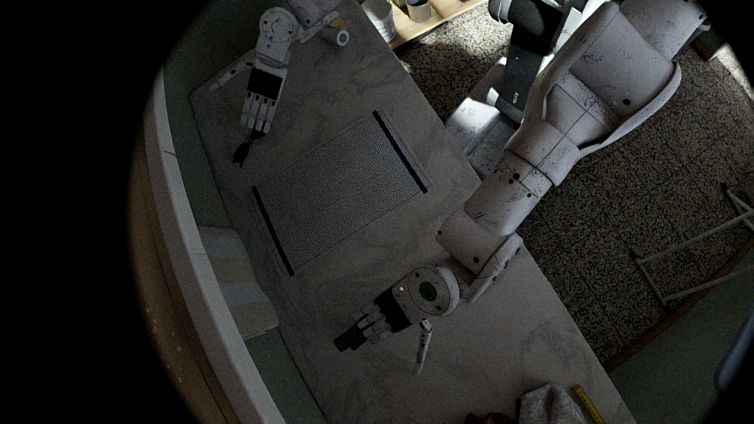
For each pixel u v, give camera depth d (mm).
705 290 1387
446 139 707
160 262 189
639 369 1204
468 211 369
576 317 1452
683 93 1635
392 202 684
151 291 167
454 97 1686
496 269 344
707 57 1639
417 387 614
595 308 1455
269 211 694
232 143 735
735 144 1566
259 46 554
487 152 1392
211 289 204
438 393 610
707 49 1607
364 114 729
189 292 196
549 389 572
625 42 271
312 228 682
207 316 192
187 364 165
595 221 1530
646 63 275
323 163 709
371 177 697
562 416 539
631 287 1463
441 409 604
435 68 1725
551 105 336
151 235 191
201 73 923
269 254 679
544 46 630
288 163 716
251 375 194
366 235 676
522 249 655
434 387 613
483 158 1388
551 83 320
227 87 769
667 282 1456
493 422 588
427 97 1694
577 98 326
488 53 1728
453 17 1787
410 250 666
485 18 1775
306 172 707
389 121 719
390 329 529
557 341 618
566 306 1464
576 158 346
